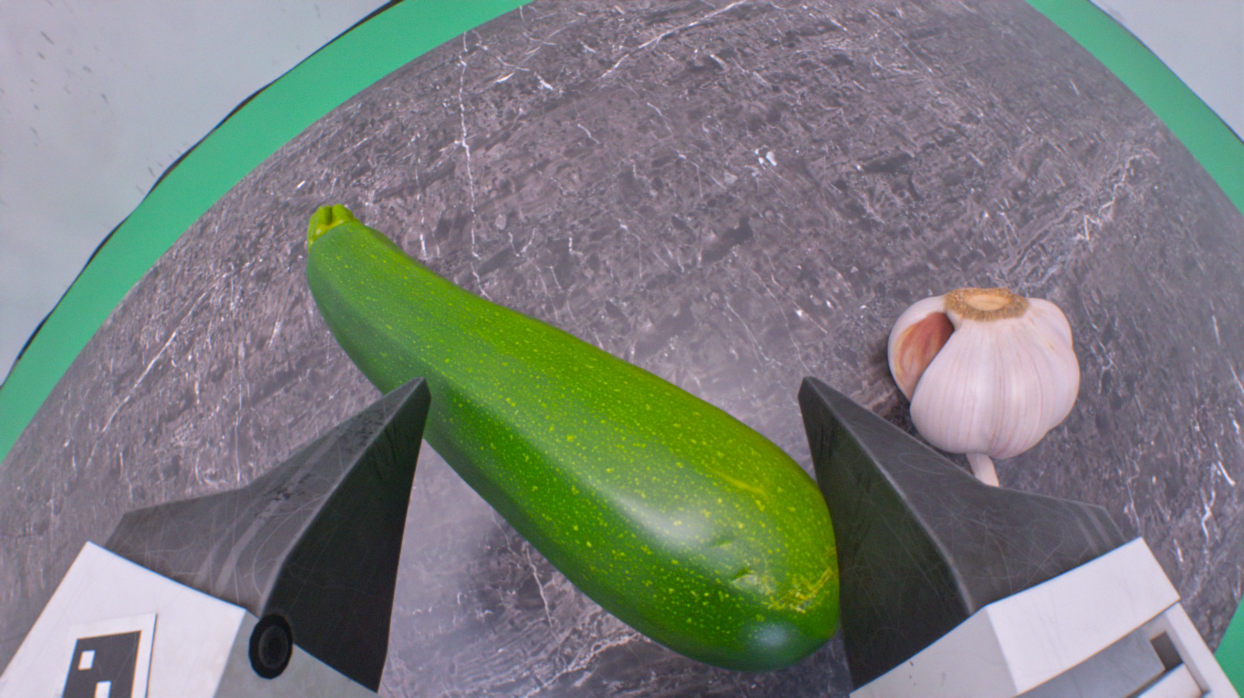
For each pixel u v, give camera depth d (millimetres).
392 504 73
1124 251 133
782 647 66
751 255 149
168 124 208
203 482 138
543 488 83
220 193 203
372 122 198
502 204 167
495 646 113
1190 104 169
